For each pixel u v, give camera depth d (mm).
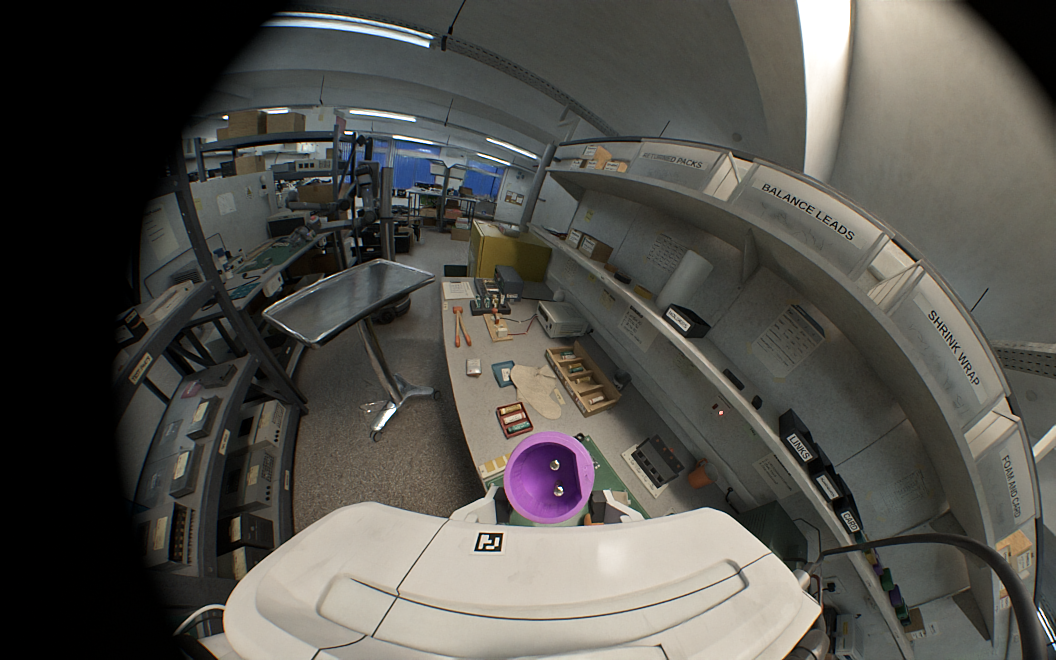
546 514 85
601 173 470
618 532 75
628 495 542
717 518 89
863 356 342
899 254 199
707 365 445
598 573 52
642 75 588
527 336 800
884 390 316
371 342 546
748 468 641
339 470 464
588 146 533
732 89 466
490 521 84
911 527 224
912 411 221
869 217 140
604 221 840
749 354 593
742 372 604
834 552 57
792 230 247
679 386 775
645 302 569
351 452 564
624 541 70
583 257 665
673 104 868
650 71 526
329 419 527
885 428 321
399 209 2788
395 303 1148
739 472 669
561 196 1007
